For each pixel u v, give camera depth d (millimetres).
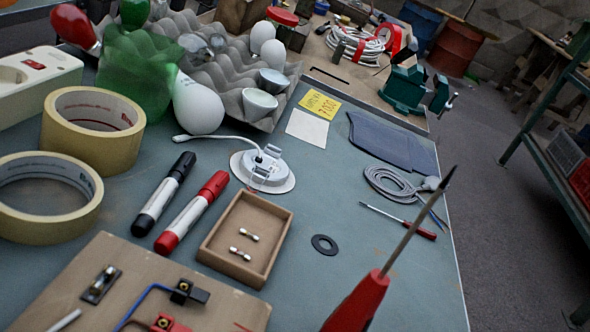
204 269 398
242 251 428
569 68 2911
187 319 324
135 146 455
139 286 331
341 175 633
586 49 2845
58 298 300
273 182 535
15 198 382
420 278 508
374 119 857
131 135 438
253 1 987
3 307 303
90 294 308
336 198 578
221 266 398
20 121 464
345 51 1171
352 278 463
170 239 390
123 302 316
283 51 770
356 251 503
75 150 418
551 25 5212
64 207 394
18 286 319
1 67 464
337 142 717
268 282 414
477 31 4945
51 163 405
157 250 388
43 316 286
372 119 846
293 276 433
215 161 542
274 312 388
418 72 973
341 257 484
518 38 5349
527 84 5369
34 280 328
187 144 548
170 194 441
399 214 606
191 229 432
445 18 5376
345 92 959
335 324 337
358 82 1052
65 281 312
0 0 650
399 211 613
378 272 324
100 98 482
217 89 679
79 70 525
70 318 287
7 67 466
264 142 626
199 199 447
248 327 339
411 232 298
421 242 570
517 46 5387
